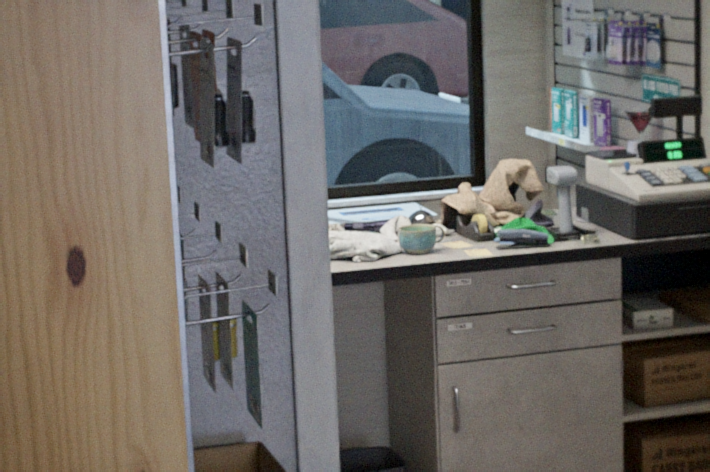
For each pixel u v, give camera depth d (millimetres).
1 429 1617
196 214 2350
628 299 4847
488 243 4621
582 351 4598
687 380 4791
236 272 2708
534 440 4607
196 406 2730
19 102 1566
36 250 1595
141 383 1646
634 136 5767
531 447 4609
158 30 1589
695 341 4898
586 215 4878
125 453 1655
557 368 4587
